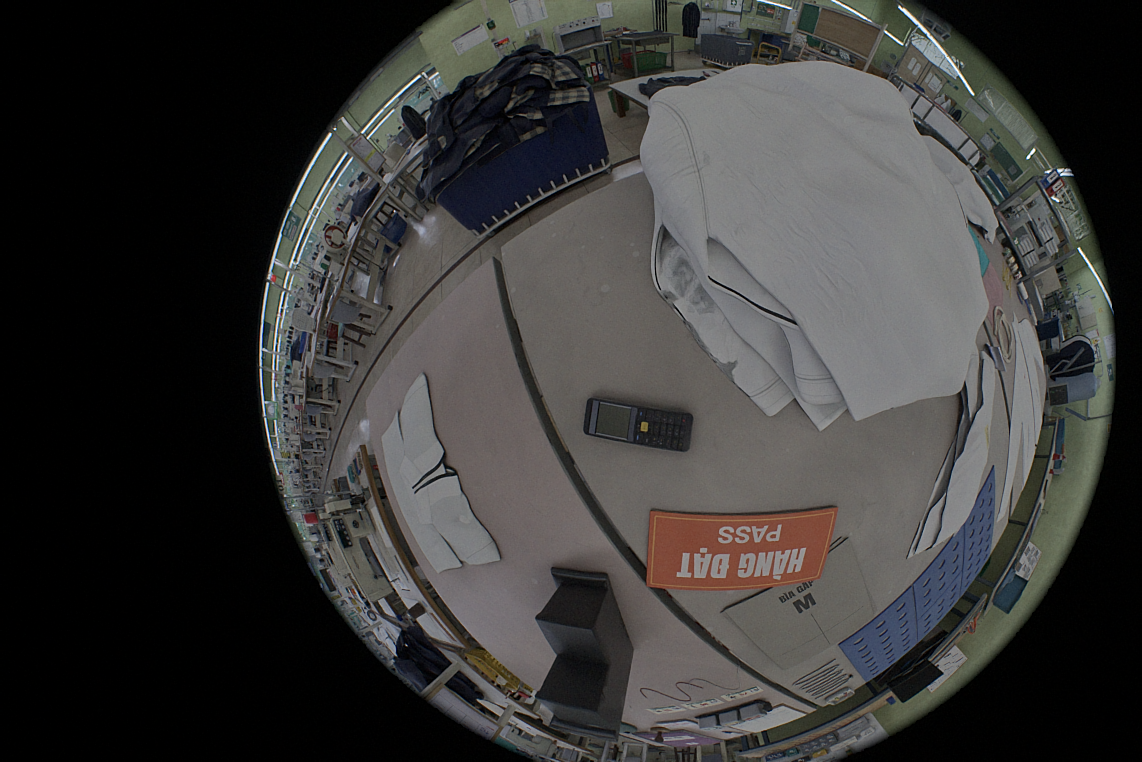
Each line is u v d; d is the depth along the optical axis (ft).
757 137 0.625
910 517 0.969
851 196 0.578
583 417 1.078
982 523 0.857
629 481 1.030
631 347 1.141
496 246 4.498
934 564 0.839
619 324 1.160
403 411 0.996
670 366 1.128
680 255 1.136
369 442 3.332
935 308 0.576
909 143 0.539
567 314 1.166
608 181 4.833
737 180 0.668
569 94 2.139
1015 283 1.502
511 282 1.201
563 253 1.234
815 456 1.060
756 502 1.019
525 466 1.021
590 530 0.974
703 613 0.881
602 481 1.025
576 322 1.159
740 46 5.142
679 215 0.740
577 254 1.232
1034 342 1.296
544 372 1.111
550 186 4.094
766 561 0.927
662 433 1.005
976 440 0.891
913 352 0.653
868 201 0.551
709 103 0.556
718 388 1.114
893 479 1.027
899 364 0.697
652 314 1.171
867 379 0.786
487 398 1.076
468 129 1.709
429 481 0.890
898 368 0.704
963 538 0.856
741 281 0.859
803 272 0.728
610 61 6.194
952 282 0.614
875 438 1.074
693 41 7.141
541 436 1.054
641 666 0.751
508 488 0.991
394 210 5.367
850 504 1.007
